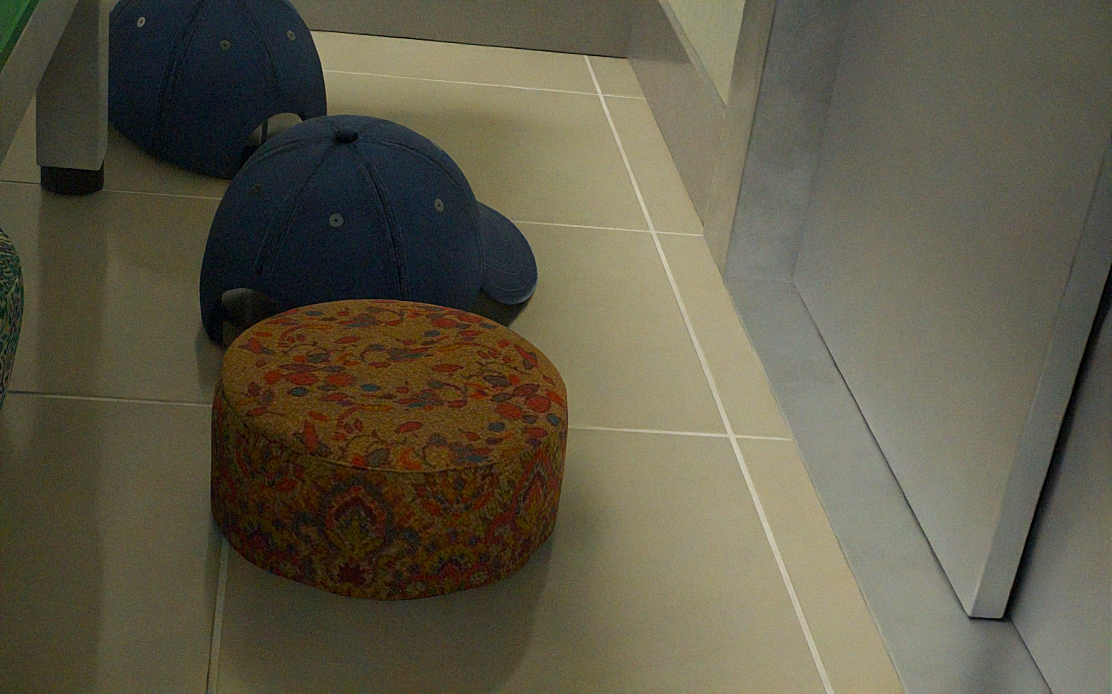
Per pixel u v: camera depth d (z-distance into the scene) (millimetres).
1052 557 878
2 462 938
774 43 1181
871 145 1115
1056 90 851
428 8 1644
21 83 882
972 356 933
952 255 970
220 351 1076
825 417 1095
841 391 1129
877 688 862
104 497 921
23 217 1207
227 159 1299
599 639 868
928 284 1003
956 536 940
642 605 899
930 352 993
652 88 1562
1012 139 899
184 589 861
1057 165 845
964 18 973
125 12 1314
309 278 1036
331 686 810
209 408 1015
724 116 1286
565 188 1381
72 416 988
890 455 1047
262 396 871
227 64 1287
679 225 1344
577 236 1301
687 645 873
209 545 896
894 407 1045
